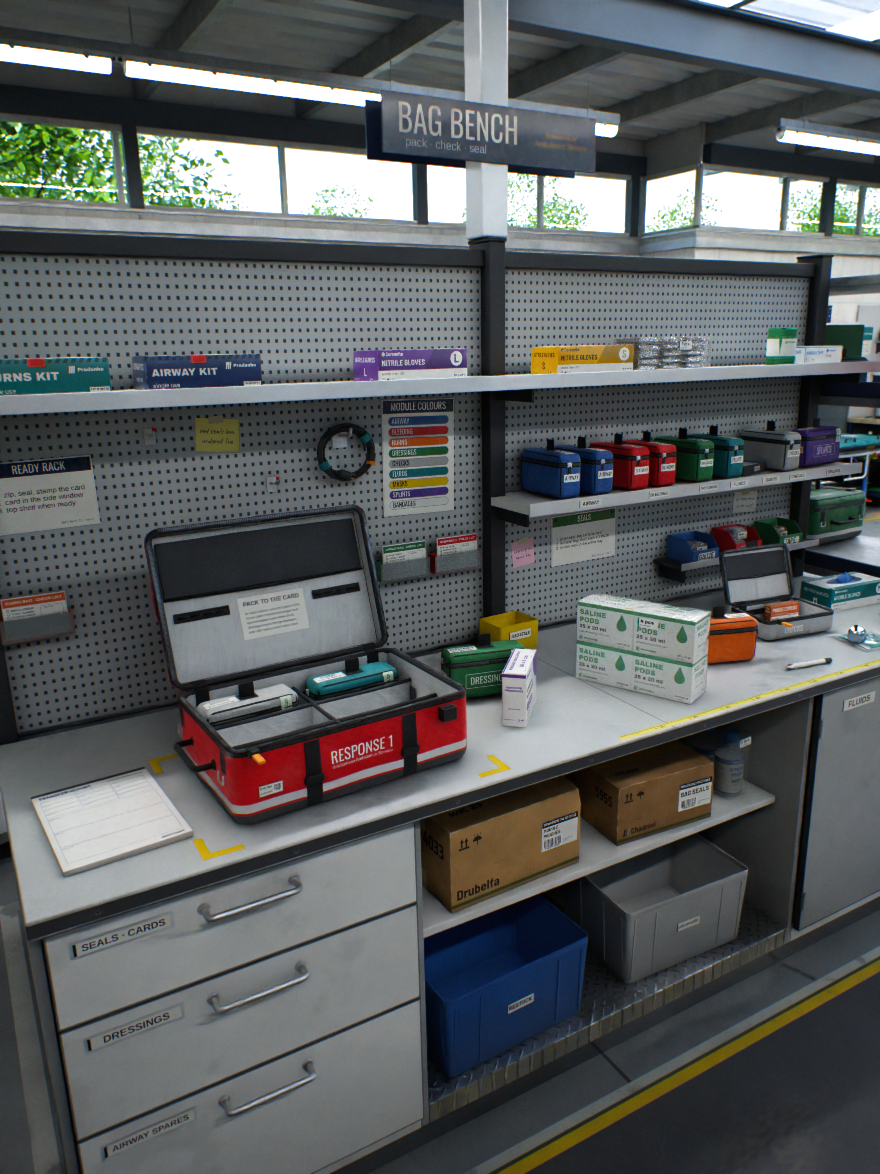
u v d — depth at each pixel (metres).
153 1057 1.493
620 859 2.119
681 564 2.719
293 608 1.926
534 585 2.574
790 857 2.365
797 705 2.269
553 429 2.483
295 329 2.049
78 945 1.381
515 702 1.914
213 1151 1.599
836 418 8.948
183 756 1.607
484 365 2.308
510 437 2.417
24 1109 2.061
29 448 1.825
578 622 2.160
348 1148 1.761
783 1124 1.981
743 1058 2.164
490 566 2.433
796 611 2.596
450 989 2.202
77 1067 1.427
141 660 2.041
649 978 2.233
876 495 8.872
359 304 2.114
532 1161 1.902
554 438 2.492
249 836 1.517
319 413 2.125
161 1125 1.530
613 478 2.455
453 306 2.241
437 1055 1.957
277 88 4.618
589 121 2.277
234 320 1.975
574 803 2.036
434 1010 1.918
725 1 4.378
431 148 2.079
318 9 4.709
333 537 1.986
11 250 1.712
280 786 1.546
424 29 4.732
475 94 2.136
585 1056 2.164
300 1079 1.621
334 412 2.143
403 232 6.912
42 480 1.848
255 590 1.886
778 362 2.573
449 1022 1.882
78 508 1.896
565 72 5.470
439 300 2.217
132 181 5.903
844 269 8.517
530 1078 2.080
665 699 2.062
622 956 2.193
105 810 1.589
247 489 2.077
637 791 2.137
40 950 1.374
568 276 2.394
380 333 2.158
